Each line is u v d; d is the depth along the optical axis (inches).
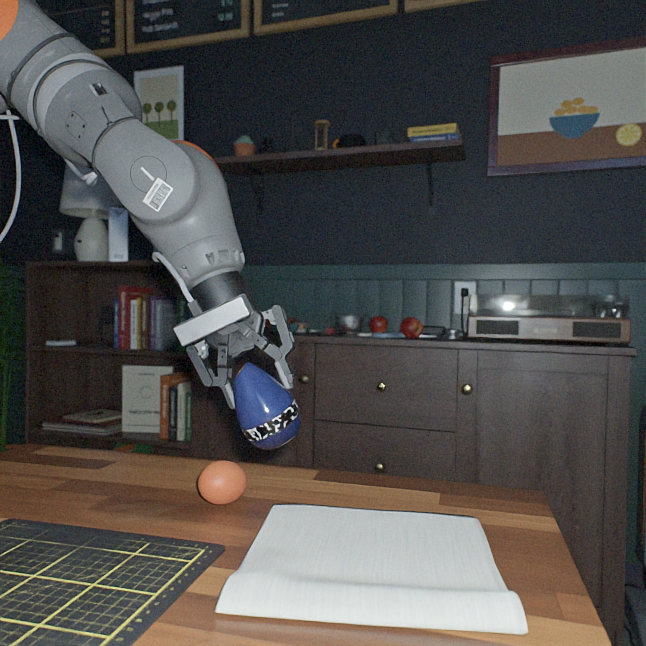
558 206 75.46
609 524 60.03
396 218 82.54
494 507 22.23
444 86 79.81
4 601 14.60
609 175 73.43
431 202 80.32
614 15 72.82
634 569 73.84
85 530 19.08
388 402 67.34
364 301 84.44
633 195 72.62
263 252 89.64
